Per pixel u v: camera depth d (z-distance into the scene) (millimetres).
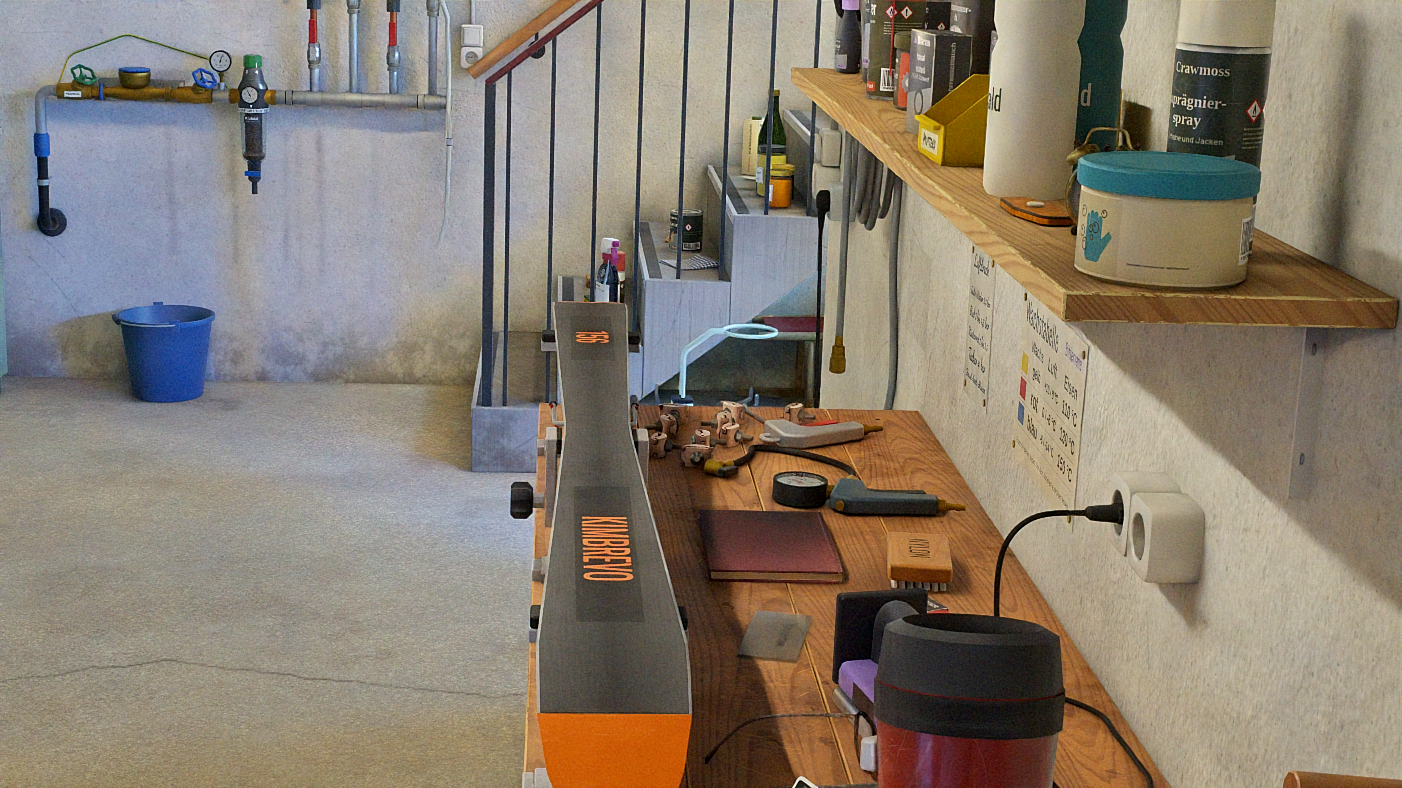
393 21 6250
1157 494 1746
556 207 6527
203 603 4593
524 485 2224
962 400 2718
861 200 3184
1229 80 1405
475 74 6333
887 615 1882
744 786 1744
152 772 3730
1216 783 1661
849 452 2791
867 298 3558
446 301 6576
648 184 6529
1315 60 1476
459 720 4011
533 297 6592
